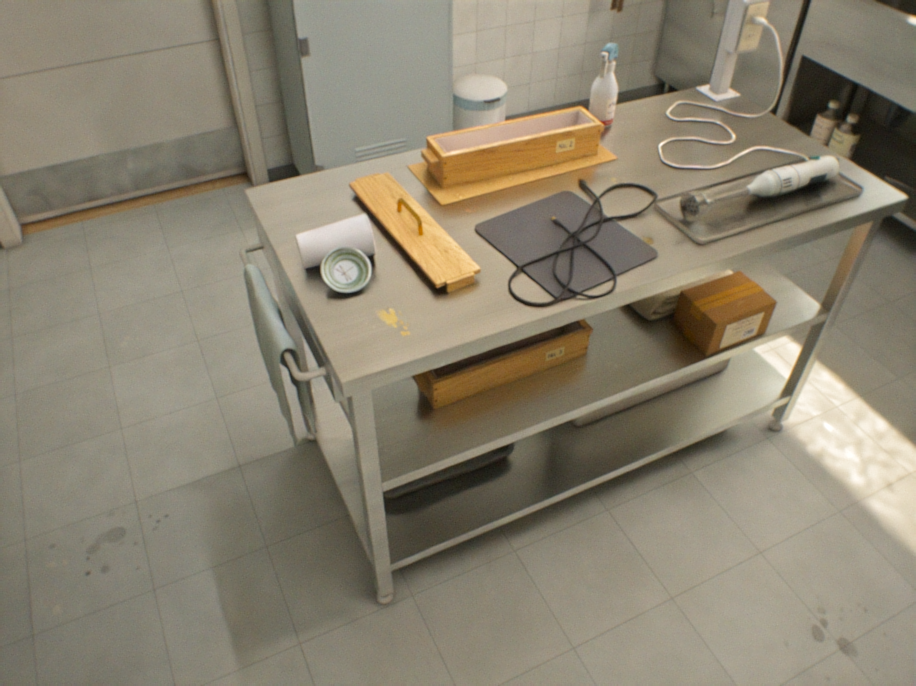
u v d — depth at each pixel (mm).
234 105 3106
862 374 2491
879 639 1815
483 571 1947
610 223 1601
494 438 1633
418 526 1848
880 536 2031
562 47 3544
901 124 3130
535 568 1955
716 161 1811
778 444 2267
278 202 1654
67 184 3041
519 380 1762
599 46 3635
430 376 1651
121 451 2217
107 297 2737
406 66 2791
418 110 2935
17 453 2204
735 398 2174
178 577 1920
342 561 1963
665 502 2110
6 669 1733
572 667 1764
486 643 1805
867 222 1694
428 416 1677
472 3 3195
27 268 2860
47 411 2328
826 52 2916
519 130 1777
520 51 3455
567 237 1541
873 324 2678
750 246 1555
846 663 1771
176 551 1976
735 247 1551
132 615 1841
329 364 1310
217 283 2803
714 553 1991
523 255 1514
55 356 2508
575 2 3417
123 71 2865
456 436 1636
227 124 3191
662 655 1786
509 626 1837
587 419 2079
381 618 1849
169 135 3107
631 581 1930
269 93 3050
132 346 2548
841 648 1798
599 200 1652
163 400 2369
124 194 3180
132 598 1875
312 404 2139
